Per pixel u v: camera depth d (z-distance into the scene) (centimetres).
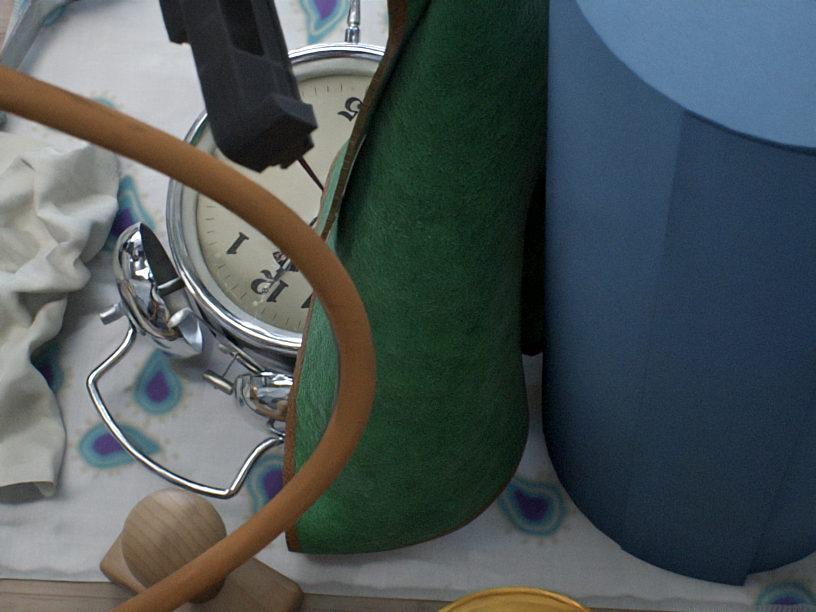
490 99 47.1
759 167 36.6
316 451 38.7
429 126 47.3
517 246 52.7
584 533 61.1
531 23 46.7
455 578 60.8
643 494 55.2
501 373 55.9
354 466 57.3
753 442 48.8
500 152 48.7
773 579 59.9
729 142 36.2
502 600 44.5
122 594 61.4
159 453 63.6
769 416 47.0
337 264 35.0
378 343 53.4
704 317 43.2
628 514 57.4
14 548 62.3
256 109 33.5
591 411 53.2
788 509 54.4
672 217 40.0
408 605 60.5
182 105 70.3
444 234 49.8
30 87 29.9
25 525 62.7
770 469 50.2
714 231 39.5
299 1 72.2
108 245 67.6
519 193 50.9
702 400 47.4
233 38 35.3
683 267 41.6
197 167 32.1
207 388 64.6
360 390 37.1
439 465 57.0
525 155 50.1
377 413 55.3
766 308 41.7
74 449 63.8
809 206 37.3
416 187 48.8
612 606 59.9
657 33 37.1
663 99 36.5
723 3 37.3
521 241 53.4
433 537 60.9
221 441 63.7
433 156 48.0
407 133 47.9
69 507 62.9
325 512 58.9
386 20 71.4
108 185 67.8
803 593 59.7
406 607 60.5
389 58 46.6
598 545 60.9
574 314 49.4
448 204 49.1
